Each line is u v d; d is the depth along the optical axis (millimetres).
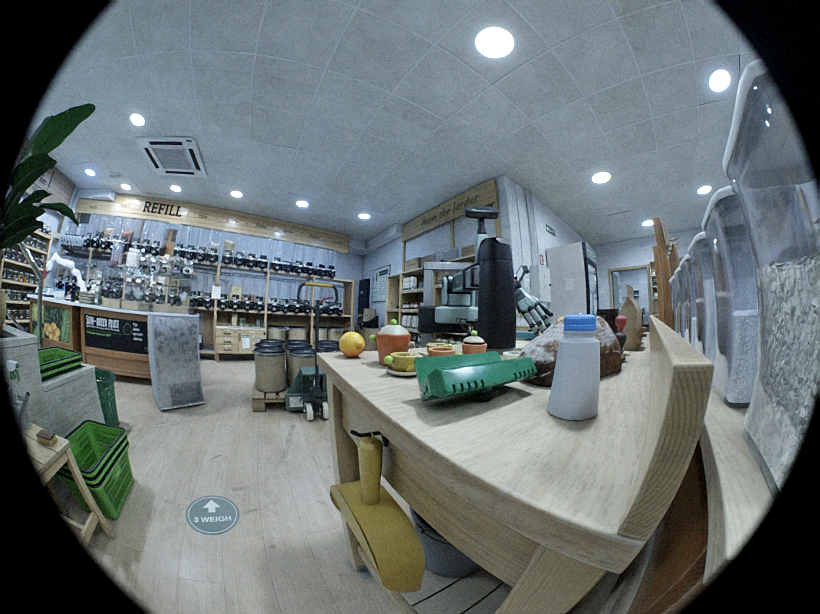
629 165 1818
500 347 590
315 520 661
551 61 966
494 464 132
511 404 246
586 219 3603
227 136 1668
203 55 645
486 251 645
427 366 283
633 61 611
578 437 145
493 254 629
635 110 1051
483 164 2525
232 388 2053
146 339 1386
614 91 983
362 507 255
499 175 2722
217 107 1234
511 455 140
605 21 433
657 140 1229
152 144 1208
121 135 786
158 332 1150
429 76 1333
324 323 5001
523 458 134
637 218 3039
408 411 238
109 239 1509
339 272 6026
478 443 165
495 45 960
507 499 97
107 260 1664
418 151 2364
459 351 672
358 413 399
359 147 2271
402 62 1198
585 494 78
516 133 1892
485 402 261
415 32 925
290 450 1216
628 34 423
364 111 1726
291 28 748
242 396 1916
